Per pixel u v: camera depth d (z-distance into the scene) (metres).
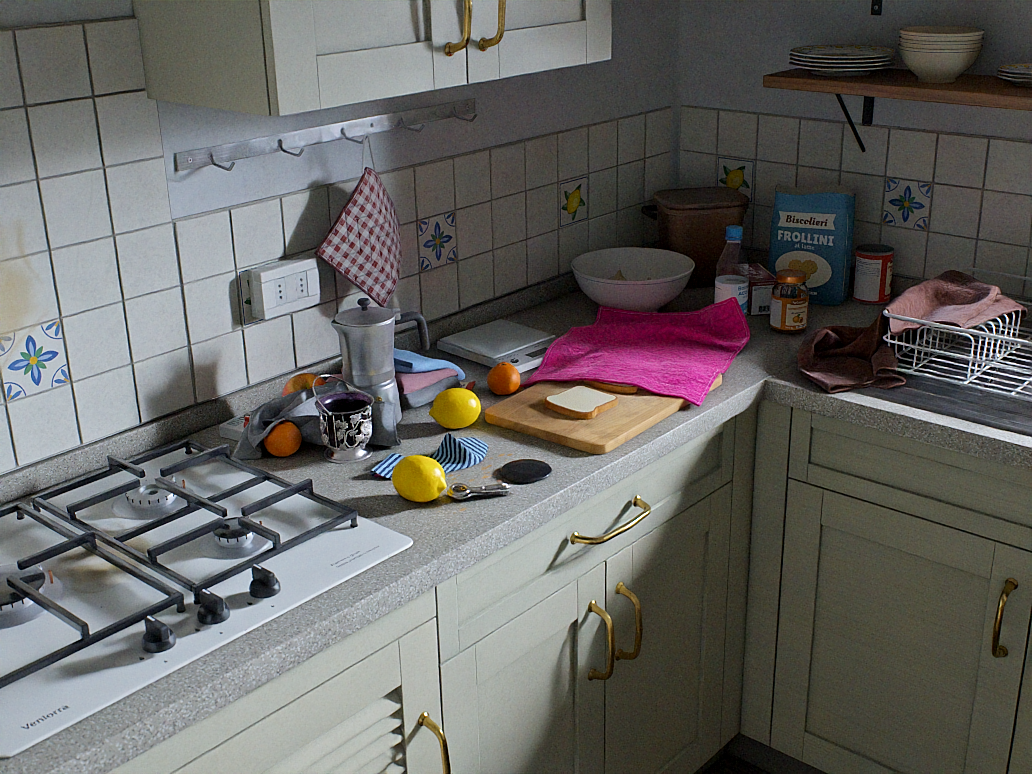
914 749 2.225
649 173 2.795
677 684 2.255
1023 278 2.296
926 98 2.217
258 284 1.993
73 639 1.426
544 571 1.849
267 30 1.578
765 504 2.275
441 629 1.681
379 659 1.598
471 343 2.295
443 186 2.303
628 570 2.017
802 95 2.621
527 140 2.459
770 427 2.217
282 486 1.751
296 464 1.871
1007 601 2.009
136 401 1.906
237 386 2.043
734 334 2.326
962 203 2.451
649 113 2.743
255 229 1.998
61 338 1.781
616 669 2.061
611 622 1.937
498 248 2.467
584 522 1.901
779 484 2.241
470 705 1.772
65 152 1.720
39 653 1.400
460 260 2.390
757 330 2.404
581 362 2.192
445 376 2.113
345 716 1.573
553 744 1.980
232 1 1.605
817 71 2.384
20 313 1.724
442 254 2.343
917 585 2.121
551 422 1.956
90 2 1.708
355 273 2.102
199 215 1.916
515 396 2.061
